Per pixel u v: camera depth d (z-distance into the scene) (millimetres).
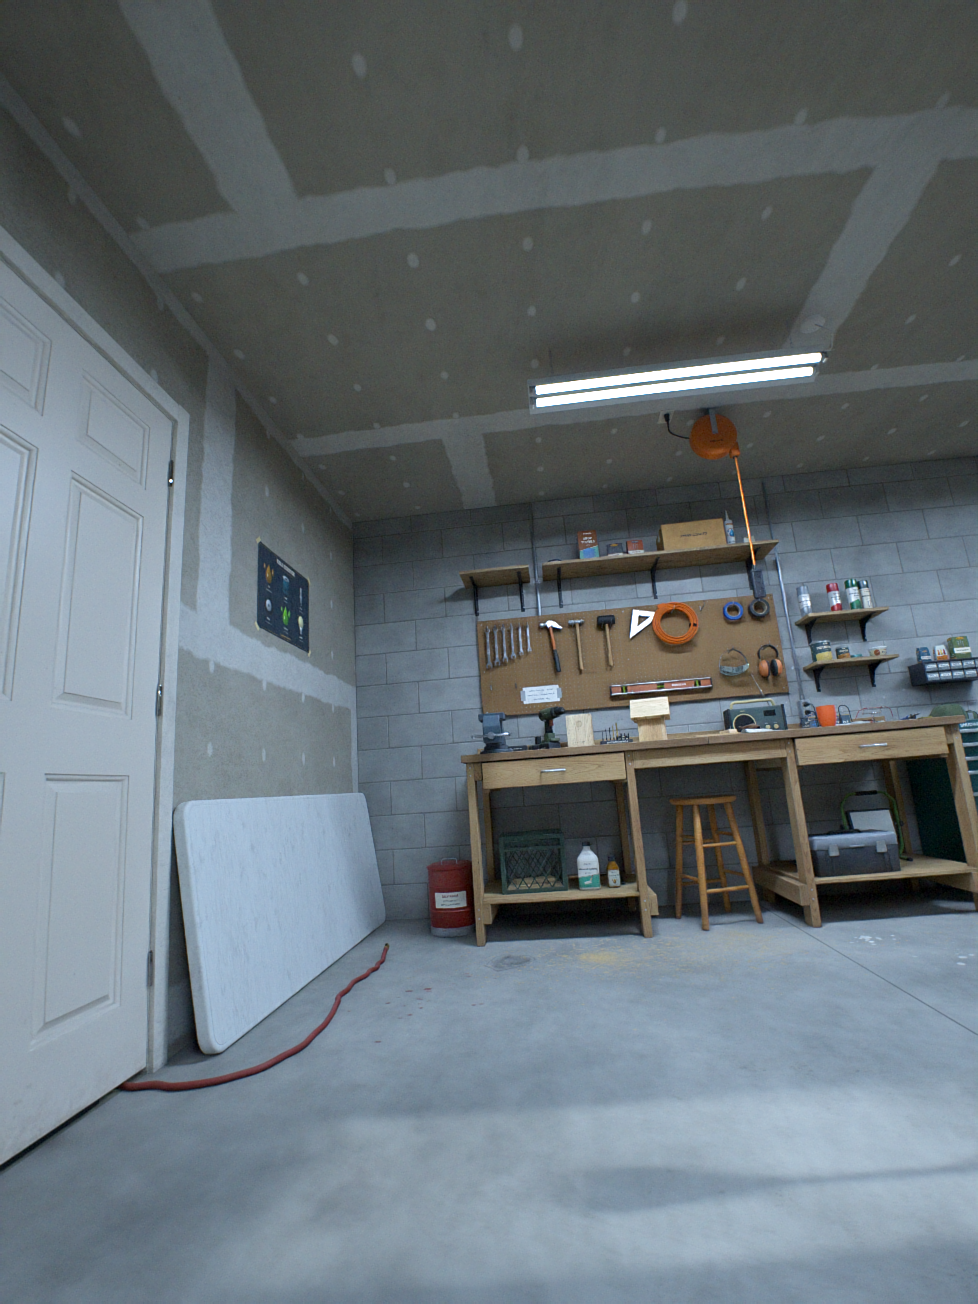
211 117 1542
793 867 3062
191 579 2076
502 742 2945
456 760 3621
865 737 2746
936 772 3044
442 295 2203
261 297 2146
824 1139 1124
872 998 1786
